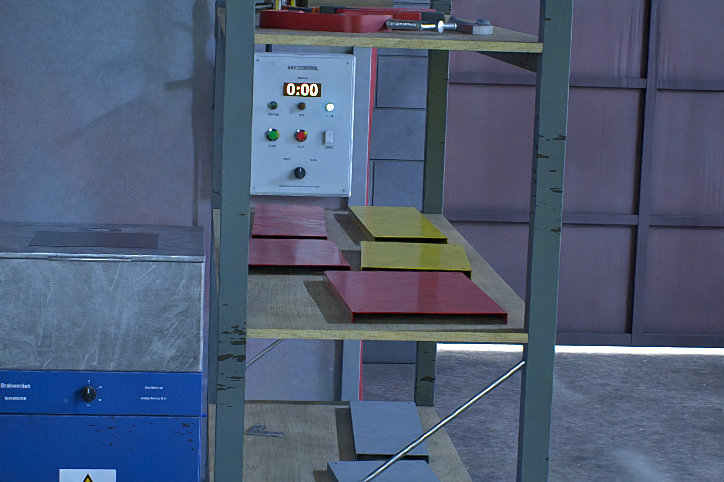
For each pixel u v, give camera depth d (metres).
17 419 4.512
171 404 4.541
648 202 8.312
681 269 8.410
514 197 8.289
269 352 5.055
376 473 2.286
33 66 4.879
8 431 4.515
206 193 4.972
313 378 5.078
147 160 4.944
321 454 3.014
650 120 8.255
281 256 2.686
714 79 8.287
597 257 8.365
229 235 2.210
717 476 6.408
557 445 6.746
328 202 5.006
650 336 8.412
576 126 8.264
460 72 8.179
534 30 8.180
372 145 7.857
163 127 4.934
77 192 4.941
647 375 7.968
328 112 4.852
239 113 2.188
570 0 2.203
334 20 2.317
